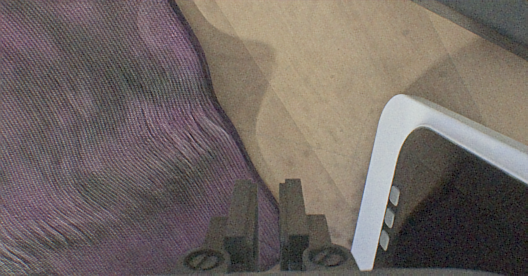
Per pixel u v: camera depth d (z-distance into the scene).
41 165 0.225
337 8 0.229
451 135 0.175
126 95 0.224
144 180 0.233
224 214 0.247
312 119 0.241
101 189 0.227
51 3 0.212
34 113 0.225
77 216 0.233
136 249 0.247
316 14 0.229
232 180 0.242
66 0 0.213
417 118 0.205
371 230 0.237
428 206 0.181
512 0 0.195
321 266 0.107
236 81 0.233
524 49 0.209
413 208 0.192
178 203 0.243
